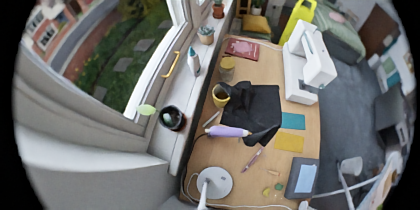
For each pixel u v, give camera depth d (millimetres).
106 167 135
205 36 547
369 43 1461
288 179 431
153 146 420
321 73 362
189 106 480
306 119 544
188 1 490
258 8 1228
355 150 986
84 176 84
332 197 790
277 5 1562
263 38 1184
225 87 513
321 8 1469
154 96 452
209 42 588
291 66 583
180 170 557
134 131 357
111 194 129
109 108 255
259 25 1091
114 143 248
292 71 570
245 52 707
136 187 208
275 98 596
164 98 497
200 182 441
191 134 658
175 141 428
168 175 405
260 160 485
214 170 461
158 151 413
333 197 785
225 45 750
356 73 1552
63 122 106
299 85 536
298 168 410
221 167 482
